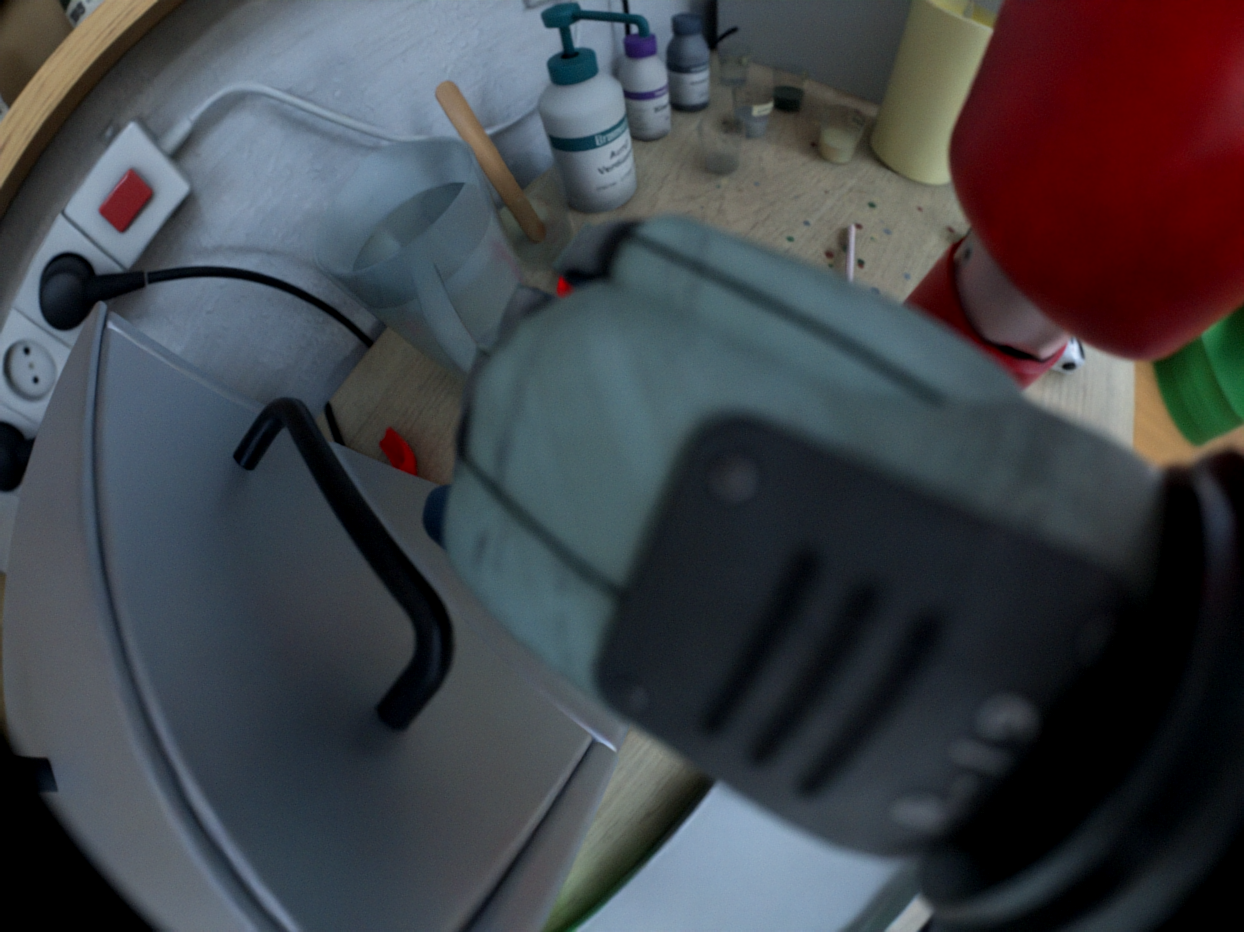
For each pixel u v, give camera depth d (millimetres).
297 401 81
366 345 302
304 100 166
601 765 80
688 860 135
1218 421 750
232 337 205
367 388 283
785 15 383
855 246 313
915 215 327
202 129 126
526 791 55
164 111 97
